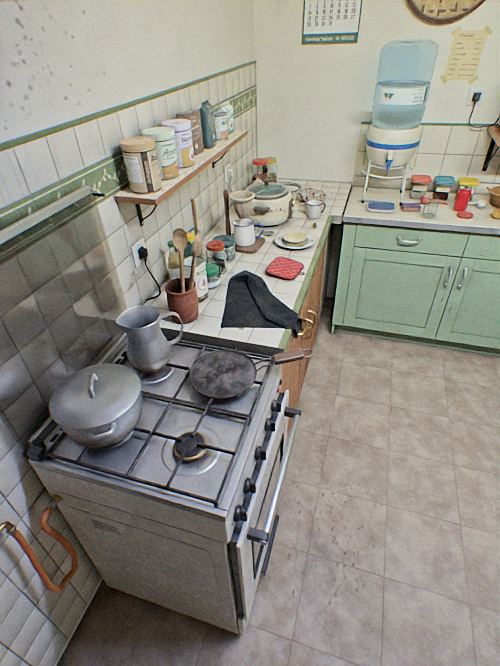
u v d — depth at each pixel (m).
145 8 1.297
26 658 1.230
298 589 1.558
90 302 1.243
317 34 2.177
